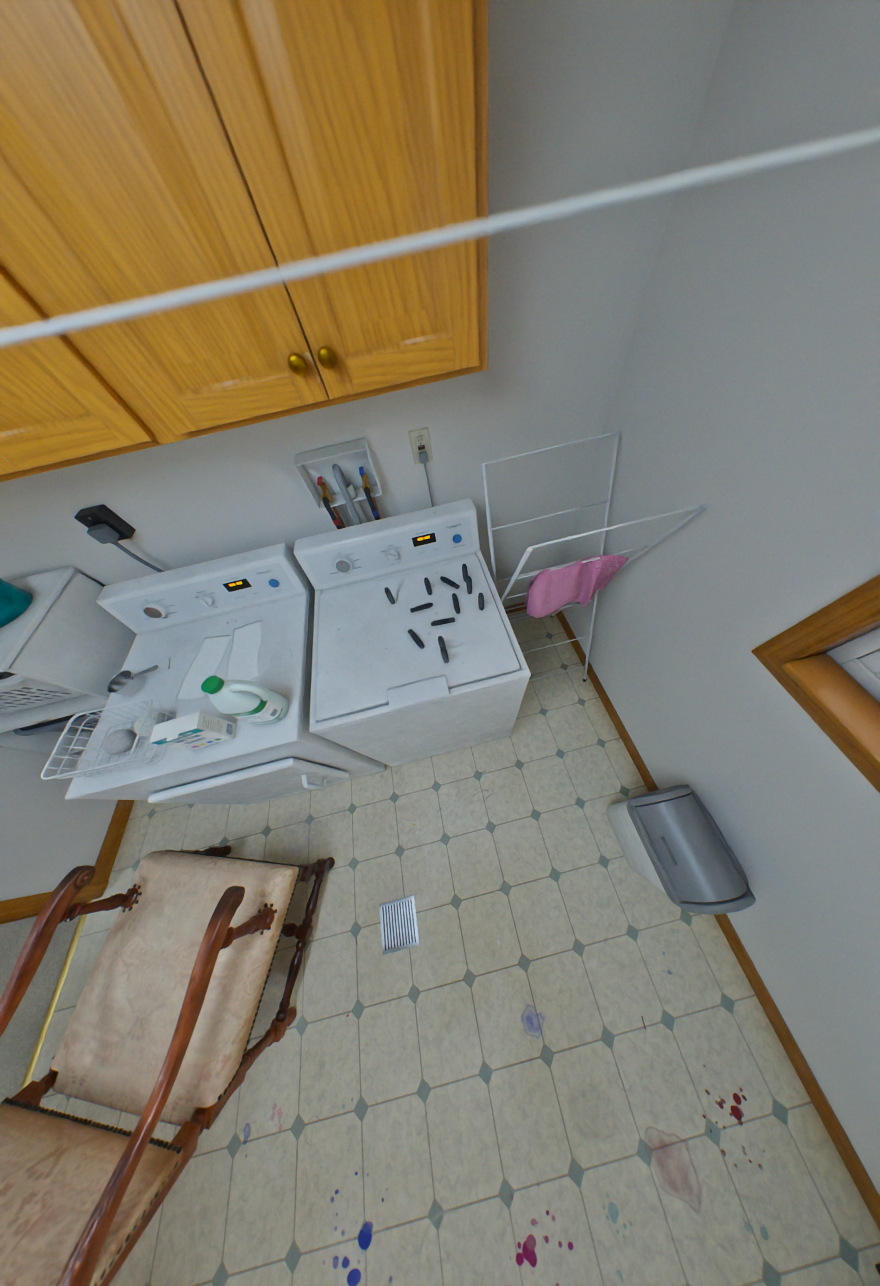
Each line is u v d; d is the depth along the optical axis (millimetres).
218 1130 1050
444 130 413
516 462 1178
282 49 351
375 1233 913
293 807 1579
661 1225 869
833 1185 872
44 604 1005
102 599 1045
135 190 401
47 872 1311
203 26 332
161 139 380
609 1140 952
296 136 396
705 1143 931
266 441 935
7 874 1204
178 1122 802
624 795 1440
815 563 619
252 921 944
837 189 477
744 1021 1046
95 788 849
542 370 941
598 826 1387
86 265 442
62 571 1093
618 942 1182
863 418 509
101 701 1171
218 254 459
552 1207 903
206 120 373
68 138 365
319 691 915
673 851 975
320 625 1054
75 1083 858
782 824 829
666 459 906
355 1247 905
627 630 1308
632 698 1399
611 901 1247
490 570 1680
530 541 1559
